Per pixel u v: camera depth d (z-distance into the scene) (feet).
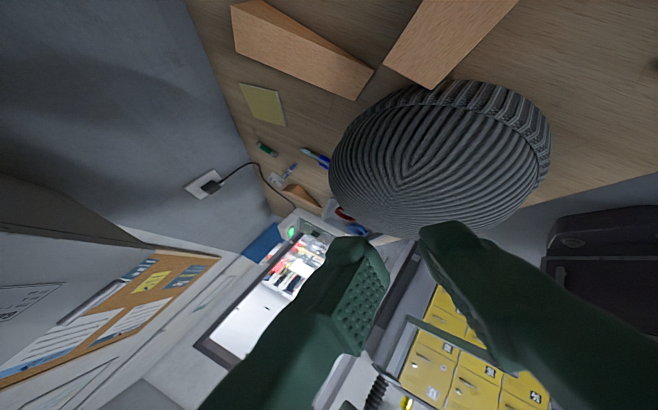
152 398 4.434
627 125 0.485
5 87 0.606
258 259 4.032
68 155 0.835
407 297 6.145
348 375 5.280
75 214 0.725
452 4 0.396
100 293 0.731
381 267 0.263
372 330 5.881
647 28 0.365
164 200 1.435
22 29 0.564
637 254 0.881
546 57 0.454
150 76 0.871
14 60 0.587
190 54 0.933
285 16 0.633
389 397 5.155
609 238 0.958
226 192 2.026
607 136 0.520
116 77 0.787
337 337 0.186
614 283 0.855
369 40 0.594
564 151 0.596
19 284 0.494
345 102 0.826
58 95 0.701
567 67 0.452
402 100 0.537
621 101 0.456
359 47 0.623
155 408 4.267
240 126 1.450
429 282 5.775
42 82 0.654
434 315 4.994
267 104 1.065
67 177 0.885
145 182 1.212
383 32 0.561
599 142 0.538
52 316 0.645
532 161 0.472
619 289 0.830
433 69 0.482
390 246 10.804
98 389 2.902
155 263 1.792
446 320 4.969
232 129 1.482
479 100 0.466
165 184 1.342
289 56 0.680
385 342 5.467
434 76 0.491
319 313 0.182
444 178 0.433
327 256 0.260
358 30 0.586
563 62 0.448
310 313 0.185
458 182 0.429
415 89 0.571
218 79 1.103
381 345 5.515
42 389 1.860
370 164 0.500
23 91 0.637
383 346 5.415
